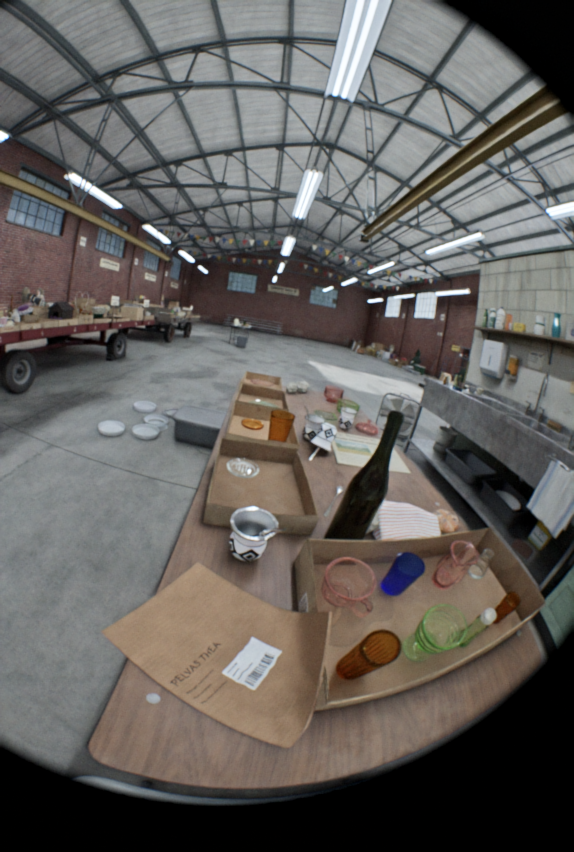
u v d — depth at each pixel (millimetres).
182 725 98
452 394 1805
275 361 7477
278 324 21962
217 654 216
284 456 760
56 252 6770
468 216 5119
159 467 1858
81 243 7691
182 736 80
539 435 766
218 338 11337
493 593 201
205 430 2214
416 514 457
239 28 1782
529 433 859
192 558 398
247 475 685
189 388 3866
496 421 1209
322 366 7970
